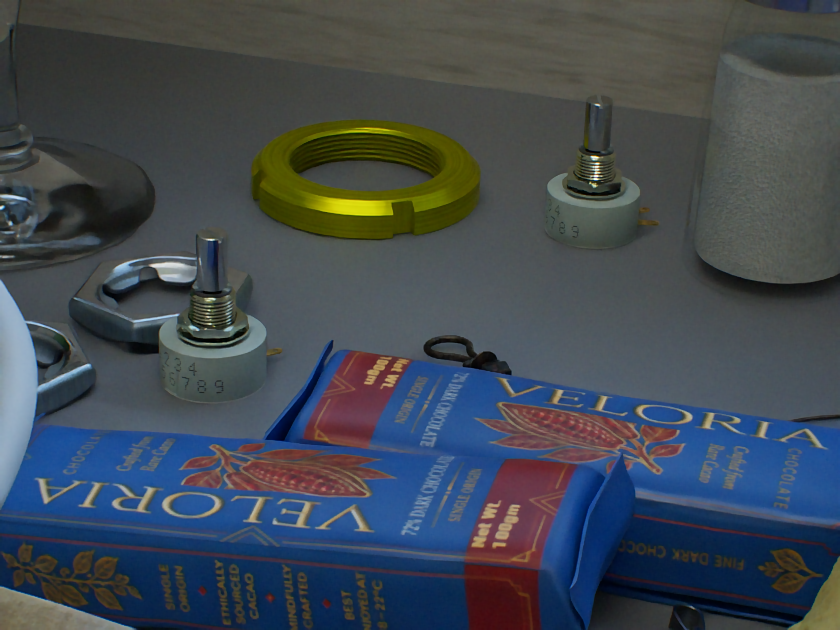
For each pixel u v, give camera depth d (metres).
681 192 0.578
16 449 0.200
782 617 0.408
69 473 0.400
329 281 0.526
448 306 0.517
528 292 0.525
